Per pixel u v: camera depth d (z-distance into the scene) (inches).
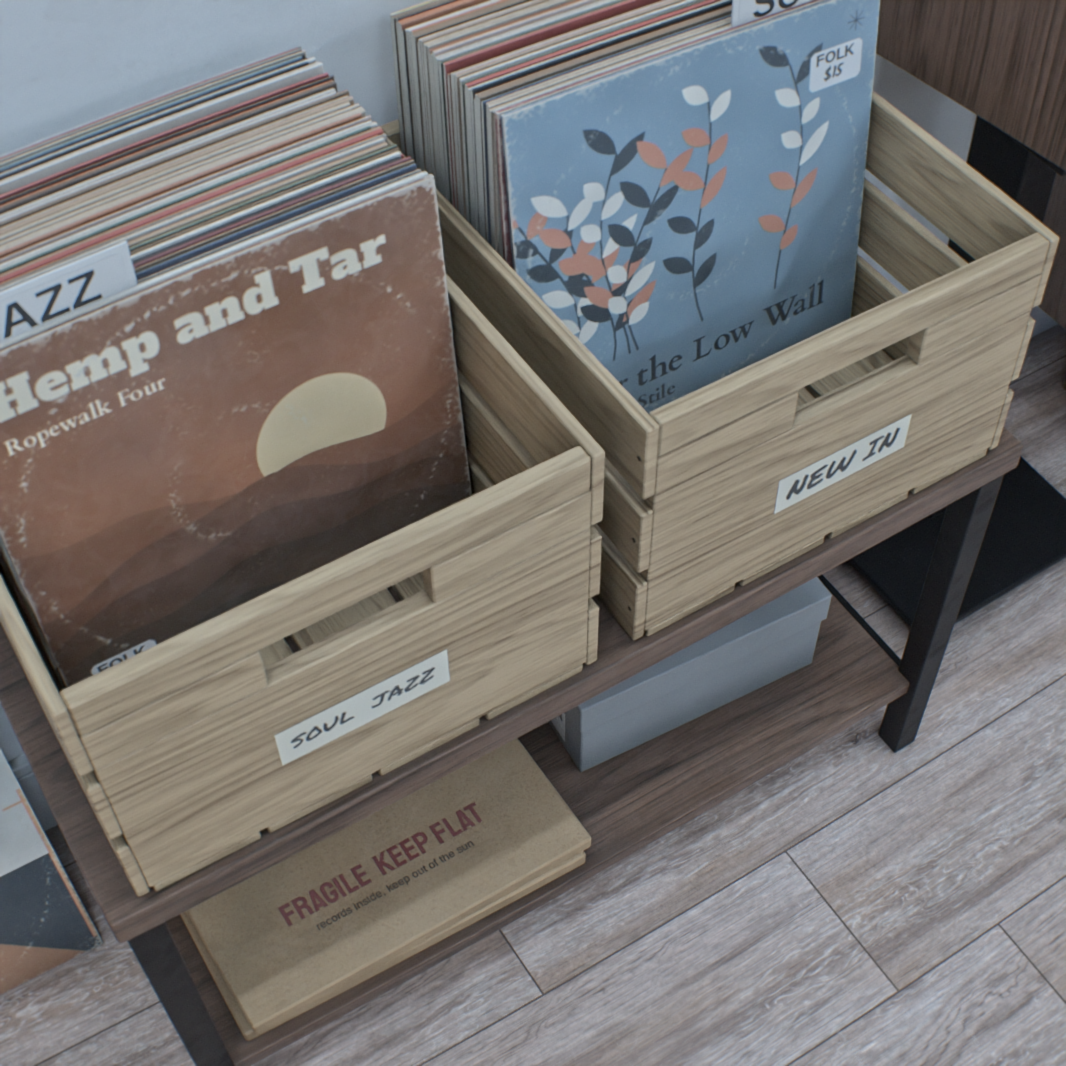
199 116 38.60
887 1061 53.56
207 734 35.35
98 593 38.86
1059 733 62.10
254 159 37.16
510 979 55.82
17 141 39.46
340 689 37.07
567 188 40.66
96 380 34.86
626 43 40.14
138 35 39.32
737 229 45.21
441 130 41.55
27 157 37.41
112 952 56.43
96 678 32.46
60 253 35.07
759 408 38.86
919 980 55.50
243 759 36.84
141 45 39.58
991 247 43.52
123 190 36.45
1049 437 72.41
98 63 39.23
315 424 39.39
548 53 40.00
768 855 58.89
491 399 40.45
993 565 66.50
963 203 43.75
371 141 37.48
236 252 34.90
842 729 57.58
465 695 40.41
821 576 62.34
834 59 42.95
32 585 37.49
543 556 37.97
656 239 43.65
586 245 42.33
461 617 37.82
